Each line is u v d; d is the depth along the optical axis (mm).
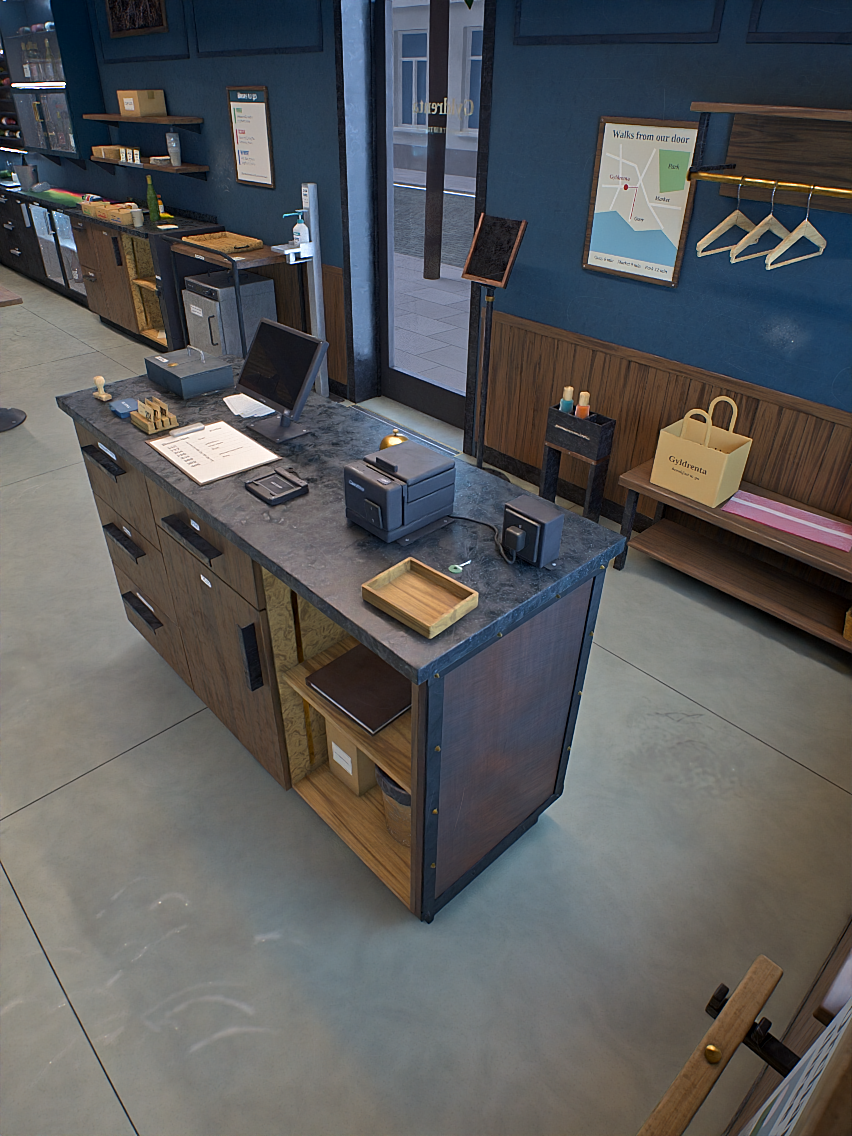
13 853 1885
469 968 1664
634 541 2970
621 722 2325
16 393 4659
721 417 2796
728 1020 522
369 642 1225
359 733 1574
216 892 1811
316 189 3948
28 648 2574
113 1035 1523
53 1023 1538
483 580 1349
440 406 4293
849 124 2101
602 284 2960
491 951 1698
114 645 2597
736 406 2612
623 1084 1463
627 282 2873
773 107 1972
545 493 3337
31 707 2332
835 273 2307
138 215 4830
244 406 2013
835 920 1764
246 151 4388
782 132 2242
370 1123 1400
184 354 2214
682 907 1795
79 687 2414
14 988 1596
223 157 4610
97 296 5733
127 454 1795
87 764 2143
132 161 5072
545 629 1456
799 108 1927
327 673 1699
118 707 2342
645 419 3054
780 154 2272
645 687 2461
